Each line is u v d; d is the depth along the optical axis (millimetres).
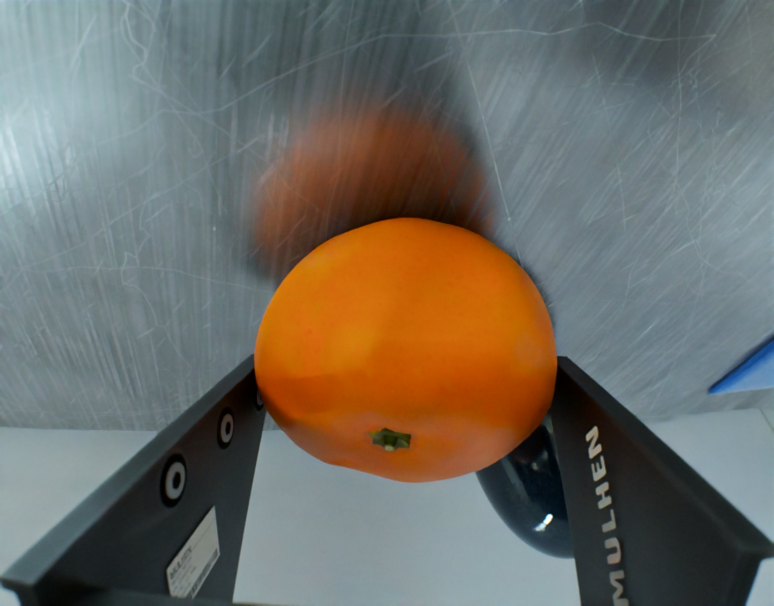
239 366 106
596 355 176
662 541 58
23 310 108
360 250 84
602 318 155
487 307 81
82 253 98
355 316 77
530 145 96
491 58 80
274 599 161
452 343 78
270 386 91
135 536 56
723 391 231
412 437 90
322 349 80
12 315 109
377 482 203
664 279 143
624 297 147
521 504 132
